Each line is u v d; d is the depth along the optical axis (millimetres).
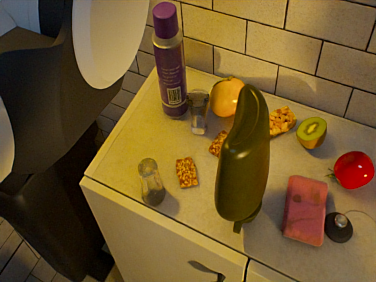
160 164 720
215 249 619
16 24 175
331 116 752
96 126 1180
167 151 736
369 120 739
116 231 791
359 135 721
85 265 1435
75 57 173
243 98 495
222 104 721
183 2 771
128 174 713
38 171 193
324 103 765
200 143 740
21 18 172
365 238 607
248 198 518
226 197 506
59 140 182
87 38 170
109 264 1514
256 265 599
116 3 186
